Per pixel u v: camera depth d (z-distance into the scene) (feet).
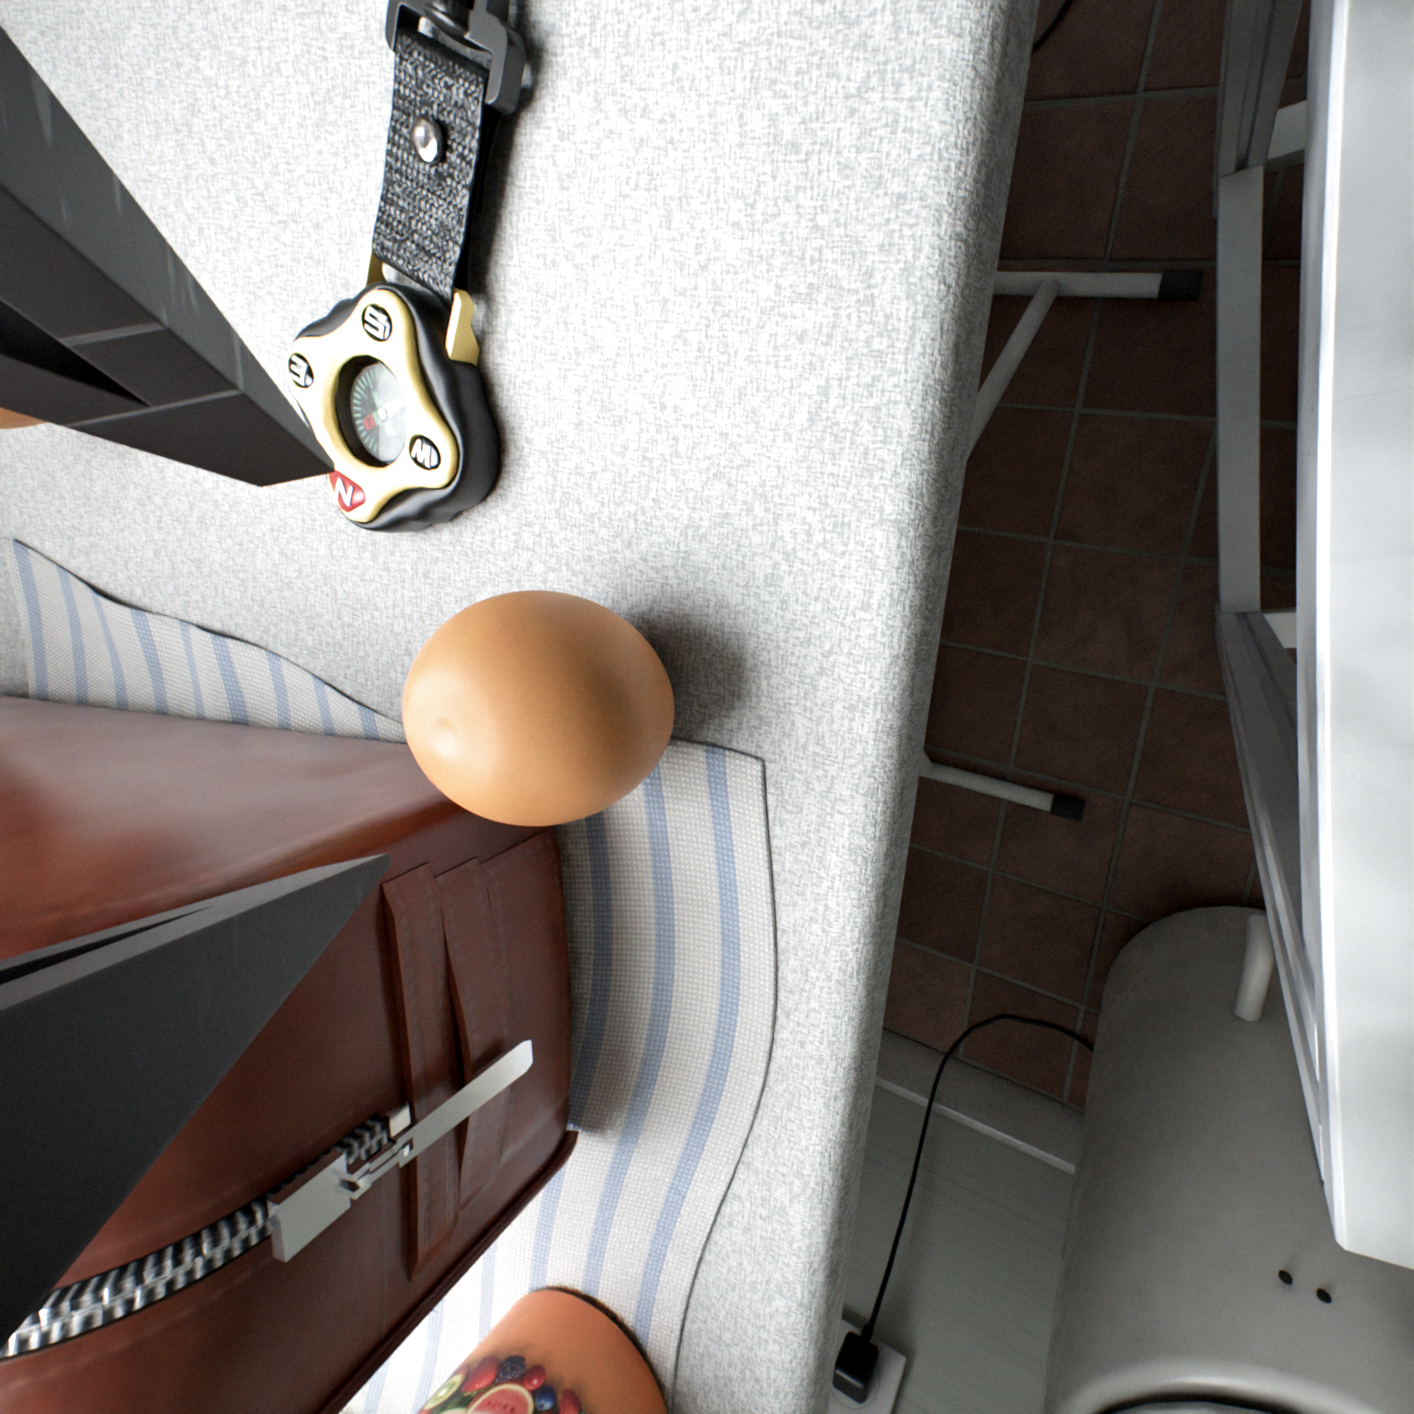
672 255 0.541
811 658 0.559
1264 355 2.859
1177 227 2.892
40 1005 0.178
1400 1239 0.540
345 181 0.640
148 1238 0.446
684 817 0.631
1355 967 0.516
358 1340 0.555
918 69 0.457
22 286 0.242
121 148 0.729
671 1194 0.718
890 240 0.481
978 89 0.455
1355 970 0.516
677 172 0.528
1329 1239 1.758
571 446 0.606
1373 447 0.459
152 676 0.876
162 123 0.704
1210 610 3.085
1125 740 3.309
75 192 0.238
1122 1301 1.778
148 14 0.684
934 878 3.796
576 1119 0.751
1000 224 0.508
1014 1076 3.830
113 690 0.912
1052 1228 3.196
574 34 0.538
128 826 0.506
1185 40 2.790
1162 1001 2.707
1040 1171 3.436
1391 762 0.485
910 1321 2.800
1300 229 2.755
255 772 0.607
